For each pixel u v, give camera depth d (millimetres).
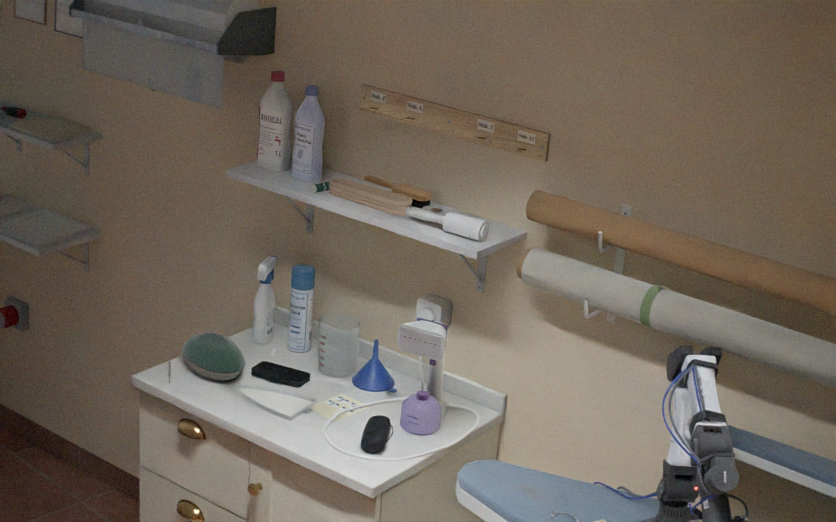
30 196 4769
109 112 4421
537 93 3462
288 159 3869
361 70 3774
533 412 3701
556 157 3473
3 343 5074
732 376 3321
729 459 2799
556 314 3584
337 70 3823
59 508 4714
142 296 4533
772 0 3039
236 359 3752
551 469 3710
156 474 3847
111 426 4797
